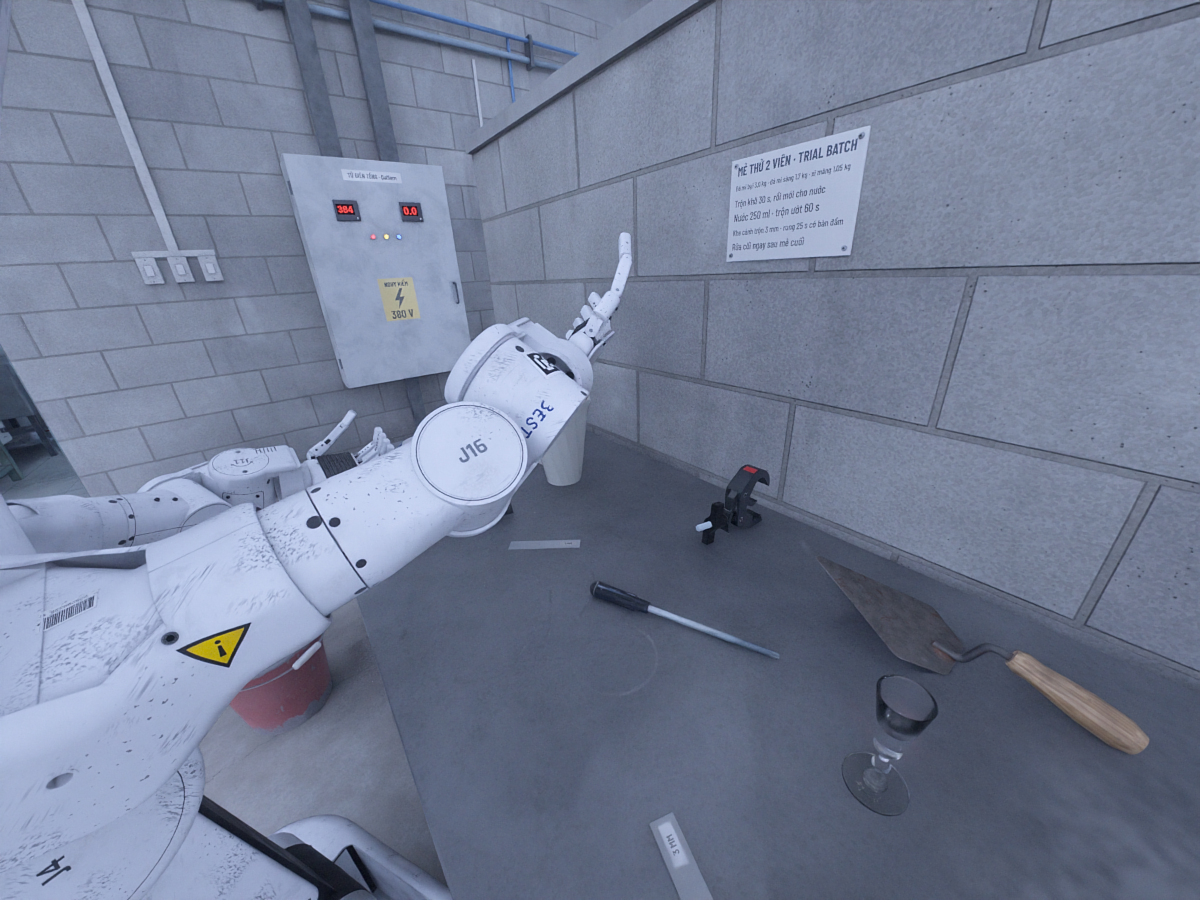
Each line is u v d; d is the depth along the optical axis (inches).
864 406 24.69
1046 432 18.74
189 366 88.53
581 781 14.77
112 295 78.98
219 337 90.09
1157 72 13.89
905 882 11.83
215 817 14.53
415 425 118.23
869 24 19.59
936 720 16.02
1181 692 16.33
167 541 8.68
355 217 89.88
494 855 12.94
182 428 90.73
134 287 80.41
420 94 98.67
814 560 25.10
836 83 21.30
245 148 83.96
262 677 44.47
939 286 20.35
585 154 37.37
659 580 24.20
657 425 39.88
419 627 21.78
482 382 12.58
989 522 21.36
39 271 72.83
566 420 12.76
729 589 23.23
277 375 98.19
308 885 17.85
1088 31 14.77
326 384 104.70
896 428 23.64
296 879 17.29
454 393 12.83
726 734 16.01
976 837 12.65
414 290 101.33
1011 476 20.16
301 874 17.81
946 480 22.39
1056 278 17.19
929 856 12.32
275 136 86.07
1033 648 18.66
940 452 22.26
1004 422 19.82
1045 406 18.53
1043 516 19.60
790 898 11.68
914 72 18.84
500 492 11.09
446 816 13.96
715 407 33.68
